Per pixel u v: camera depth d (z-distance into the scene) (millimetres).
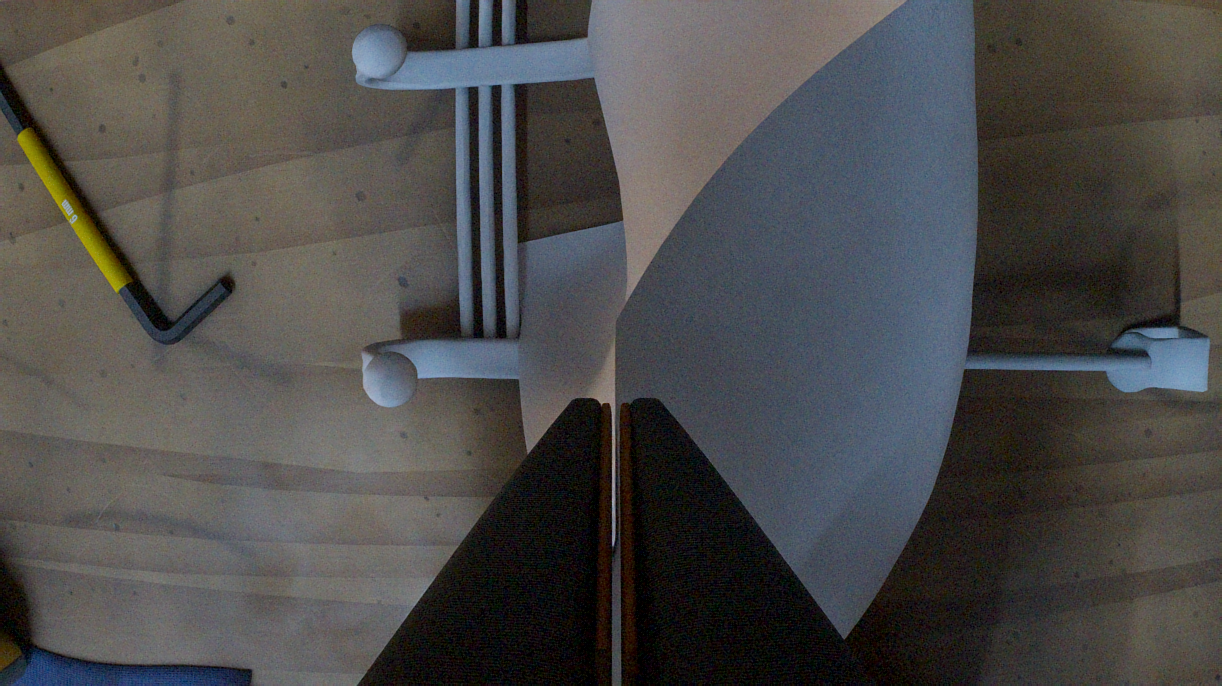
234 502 342
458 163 319
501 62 309
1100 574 340
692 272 148
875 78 159
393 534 342
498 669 72
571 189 329
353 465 339
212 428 339
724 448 157
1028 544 339
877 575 217
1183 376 283
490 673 72
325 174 329
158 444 340
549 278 328
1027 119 324
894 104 163
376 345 309
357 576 343
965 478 336
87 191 331
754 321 161
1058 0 319
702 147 231
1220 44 319
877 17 208
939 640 343
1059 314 330
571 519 93
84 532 344
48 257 334
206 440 340
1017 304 330
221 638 347
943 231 182
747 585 82
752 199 155
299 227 331
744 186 153
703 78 230
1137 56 320
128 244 333
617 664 118
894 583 341
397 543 342
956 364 200
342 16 324
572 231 330
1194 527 337
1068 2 319
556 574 85
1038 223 327
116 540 344
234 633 347
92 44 326
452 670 72
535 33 324
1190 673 344
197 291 334
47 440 341
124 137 329
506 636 76
